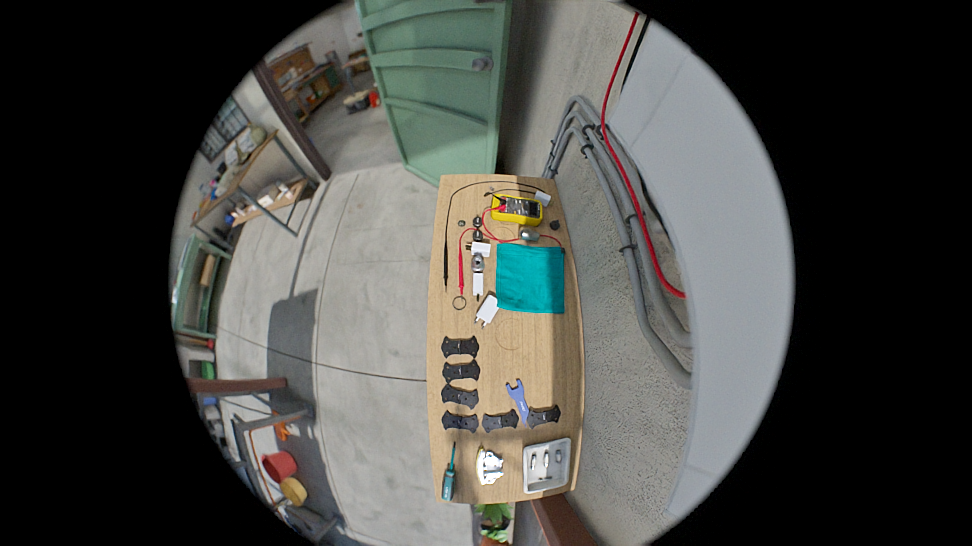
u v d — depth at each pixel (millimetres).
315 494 637
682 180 64
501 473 298
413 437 964
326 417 940
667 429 137
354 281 1259
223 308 1076
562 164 491
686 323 153
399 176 1560
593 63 212
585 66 240
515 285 443
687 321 152
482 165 1027
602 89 228
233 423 321
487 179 542
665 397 161
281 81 1163
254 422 424
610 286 327
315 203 1485
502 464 321
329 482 731
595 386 343
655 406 174
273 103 541
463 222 489
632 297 264
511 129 1158
